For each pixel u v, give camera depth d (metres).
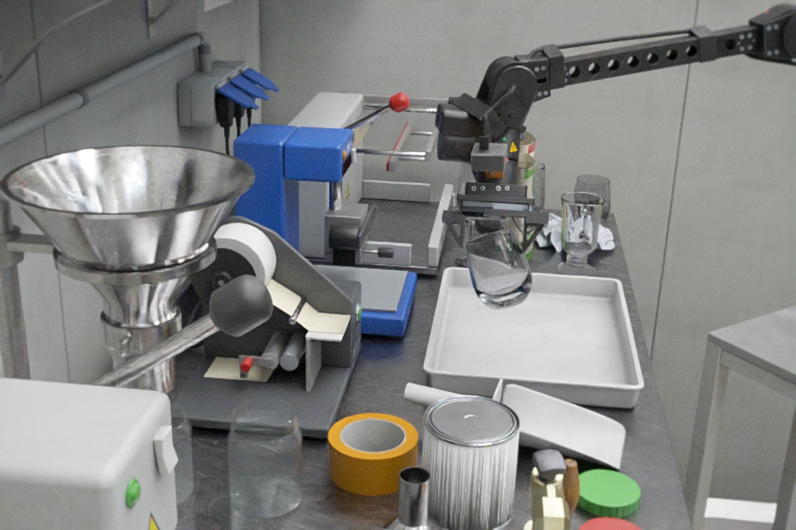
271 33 2.255
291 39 2.254
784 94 2.169
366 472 1.195
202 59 1.809
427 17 2.201
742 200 2.262
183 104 1.733
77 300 1.382
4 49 1.138
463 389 1.434
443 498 1.132
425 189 2.204
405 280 1.728
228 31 2.012
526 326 1.662
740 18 2.124
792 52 1.356
